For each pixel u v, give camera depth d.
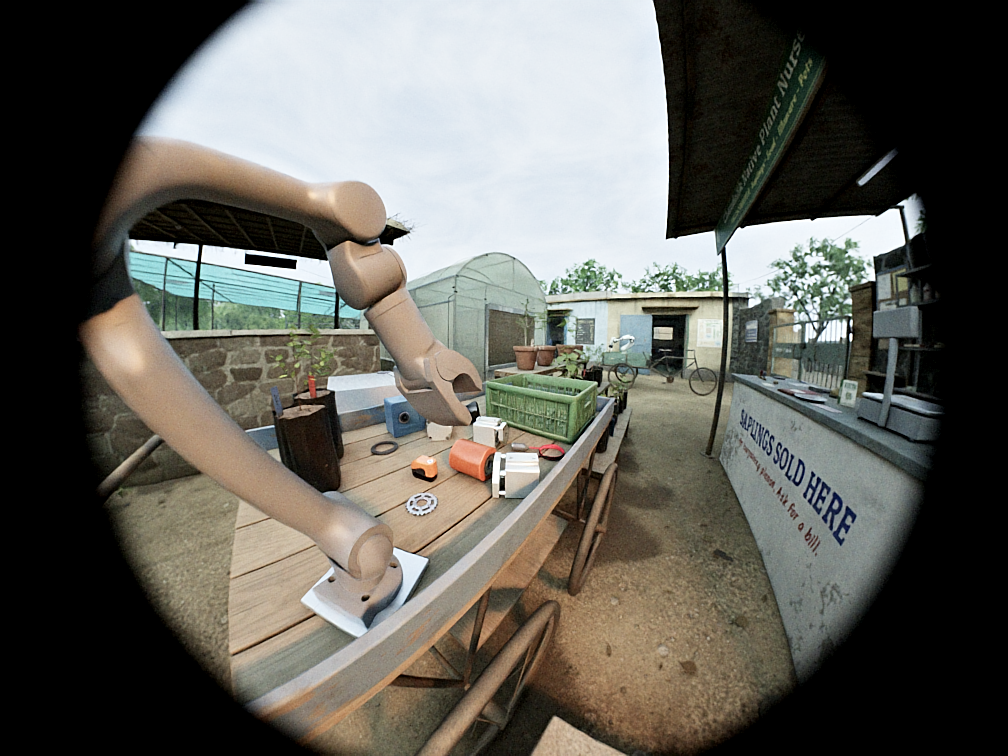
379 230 0.199
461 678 0.255
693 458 1.662
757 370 3.644
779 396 0.772
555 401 0.691
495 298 3.812
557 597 0.669
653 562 0.770
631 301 6.728
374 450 0.561
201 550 0.398
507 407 0.814
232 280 3.892
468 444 0.506
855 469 0.261
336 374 1.865
